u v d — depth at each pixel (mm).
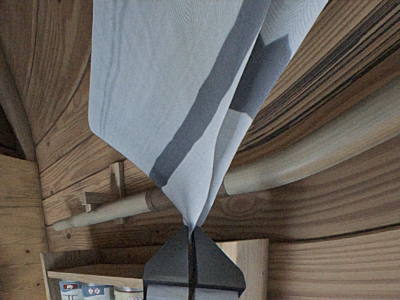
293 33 121
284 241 391
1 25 878
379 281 331
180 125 114
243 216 425
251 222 417
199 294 119
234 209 434
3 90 917
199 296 118
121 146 135
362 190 325
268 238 398
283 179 294
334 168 334
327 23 348
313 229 351
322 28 349
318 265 356
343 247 338
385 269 327
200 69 109
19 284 1002
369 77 327
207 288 120
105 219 590
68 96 719
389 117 253
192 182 129
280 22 120
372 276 332
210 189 148
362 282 336
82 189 779
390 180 318
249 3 109
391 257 323
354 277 338
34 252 1032
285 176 291
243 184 326
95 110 124
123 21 107
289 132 356
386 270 327
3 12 849
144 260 618
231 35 109
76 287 599
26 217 982
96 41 111
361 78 330
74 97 700
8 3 817
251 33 113
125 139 128
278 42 121
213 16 107
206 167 126
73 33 648
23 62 850
